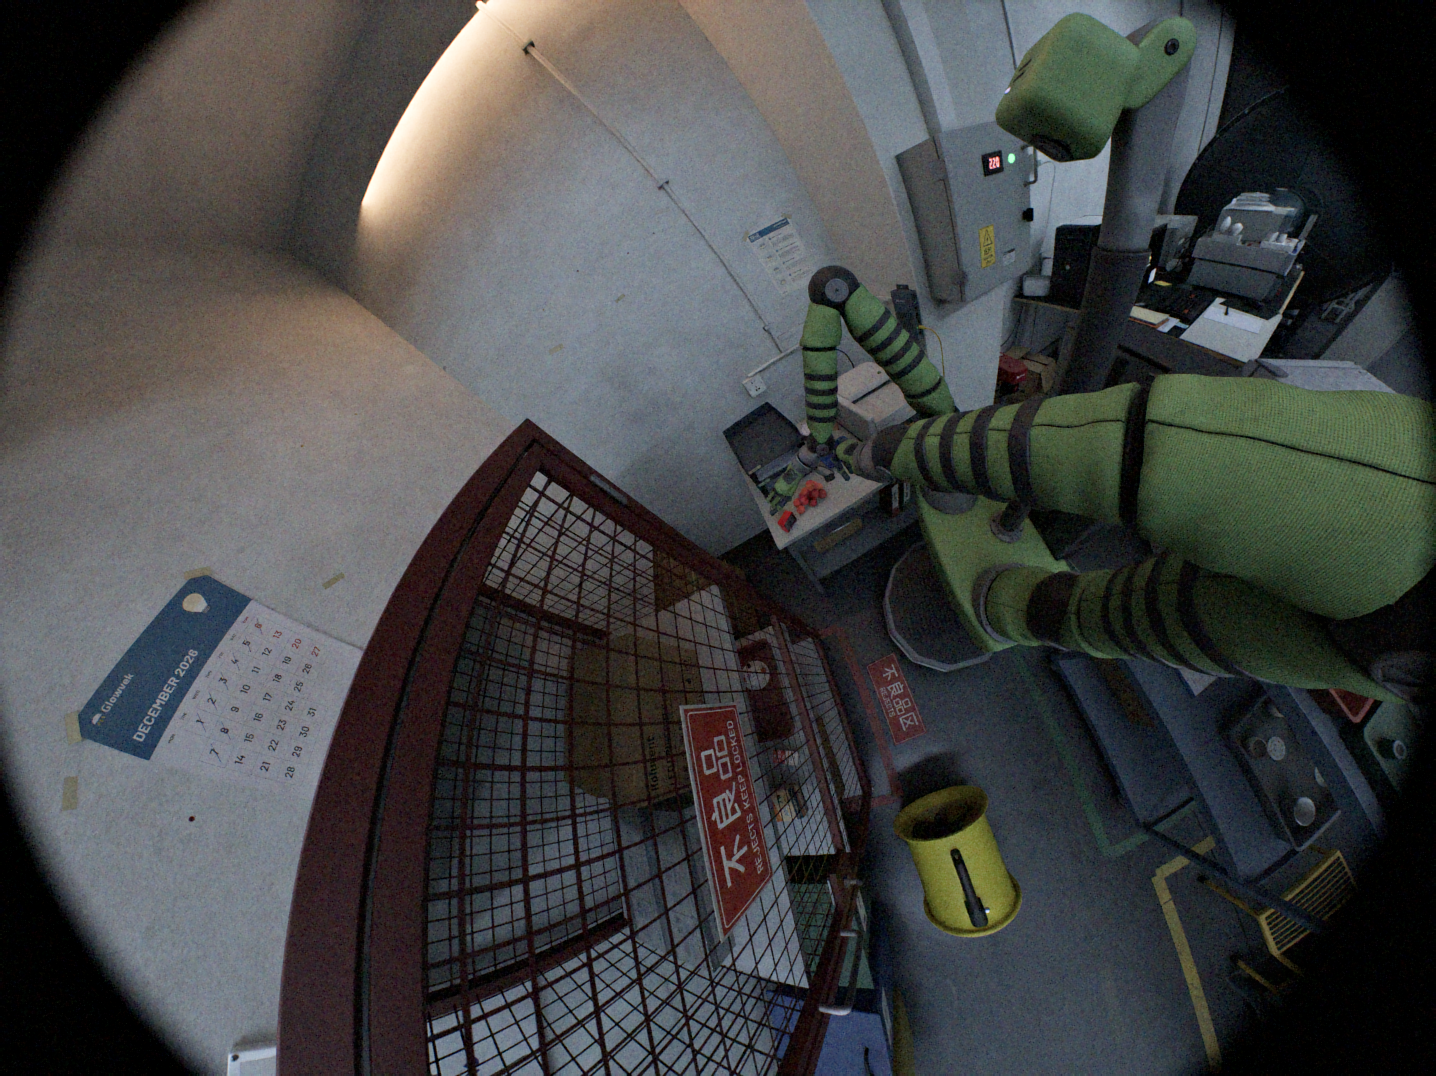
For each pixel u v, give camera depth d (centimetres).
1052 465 5.9
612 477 126.4
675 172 32.6
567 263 50.9
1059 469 5.5
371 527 30.6
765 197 40.7
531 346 70.1
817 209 42.4
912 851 30.1
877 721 84.7
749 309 75.6
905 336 29.6
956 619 68.8
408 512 40.9
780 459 98.0
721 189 38.5
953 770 49.9
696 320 77.4
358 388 29.2
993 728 48.1
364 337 29.0
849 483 83.1
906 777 60.9
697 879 19.0
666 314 73.9
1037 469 7.0
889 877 34.4
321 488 19.9
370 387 32.9
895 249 36.0
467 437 66.8
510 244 38.8
